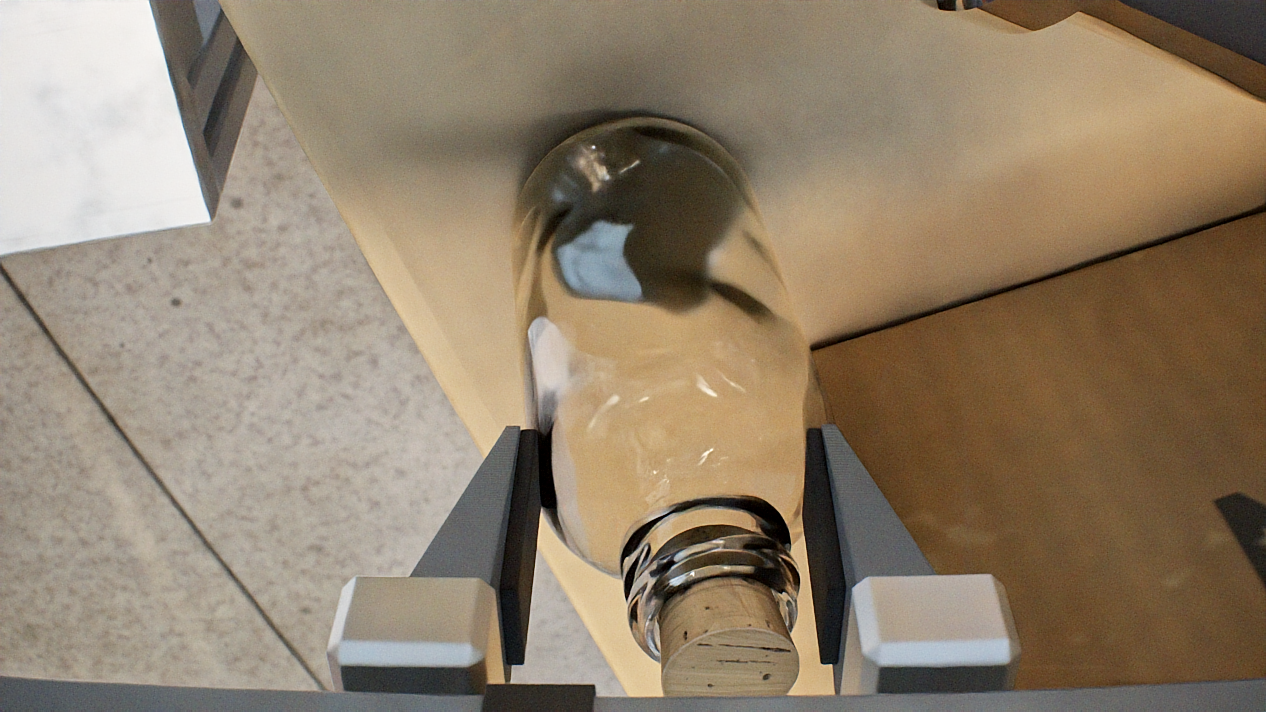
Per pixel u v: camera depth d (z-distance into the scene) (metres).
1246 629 0.176
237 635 1.465
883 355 0.242
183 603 1.432
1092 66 0.224
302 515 1.378
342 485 1.361
